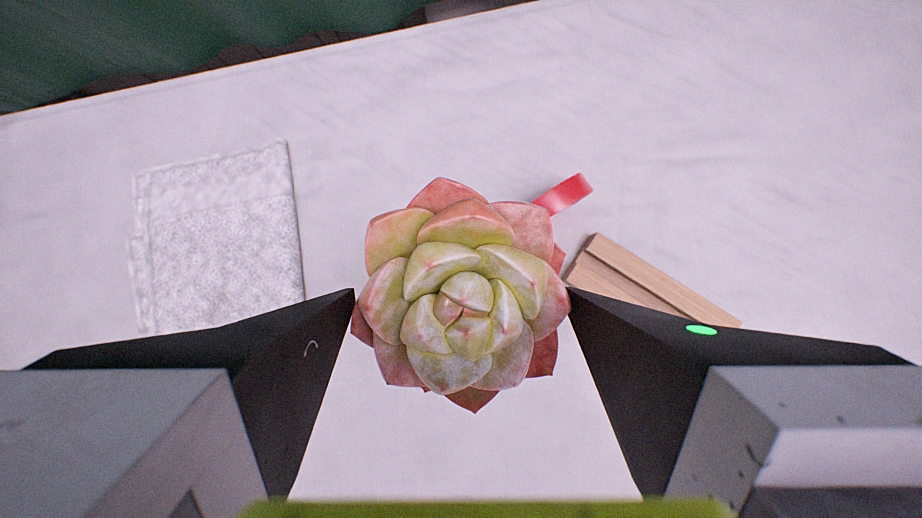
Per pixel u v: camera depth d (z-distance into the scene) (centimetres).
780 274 30.2
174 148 36.6
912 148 30.1
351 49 35.7
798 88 31.4
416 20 65.6
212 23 33.9
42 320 36.3
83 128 37.9
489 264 9.2
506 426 31.2
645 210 31.7
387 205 34.0
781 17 32.0
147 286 34.3
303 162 35.2
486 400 10.8
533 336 10.6
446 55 34.7
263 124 35.9
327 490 32.2
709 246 30.9
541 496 30.4
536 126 33.3
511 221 10.1
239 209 33.6
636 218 31.7
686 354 5.4
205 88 36.9
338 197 34.5
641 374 6.5
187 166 35.4
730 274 30.6
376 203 34.1
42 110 38.5
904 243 29.5
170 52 34.4
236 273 33.1
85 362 5.3
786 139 31.1
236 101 36.4
